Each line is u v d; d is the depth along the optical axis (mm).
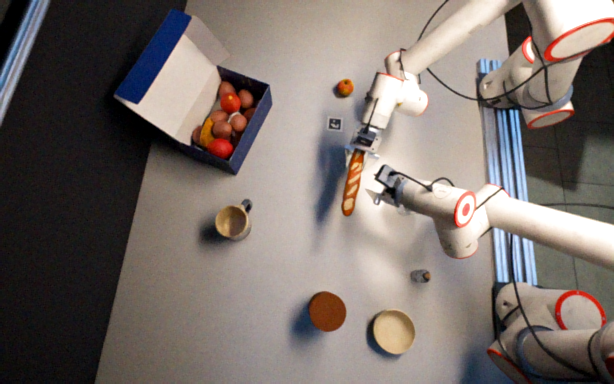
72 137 754
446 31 808
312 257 1026
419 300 991
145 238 1040
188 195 1082
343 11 1306
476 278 1010
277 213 1066
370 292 997
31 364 691
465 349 952
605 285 1871
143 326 965
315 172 1108
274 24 1285
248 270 1014
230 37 1266
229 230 1042
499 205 715
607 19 552
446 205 670
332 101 1187
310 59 1238
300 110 1175
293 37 1268
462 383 927
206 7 1309
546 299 795
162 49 857
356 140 850
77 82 754
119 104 927
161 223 1054
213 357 942
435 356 946
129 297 988
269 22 1288
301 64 1232
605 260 540
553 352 601
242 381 925
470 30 781
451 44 824
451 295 996
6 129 587
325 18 1295
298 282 1004
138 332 960
